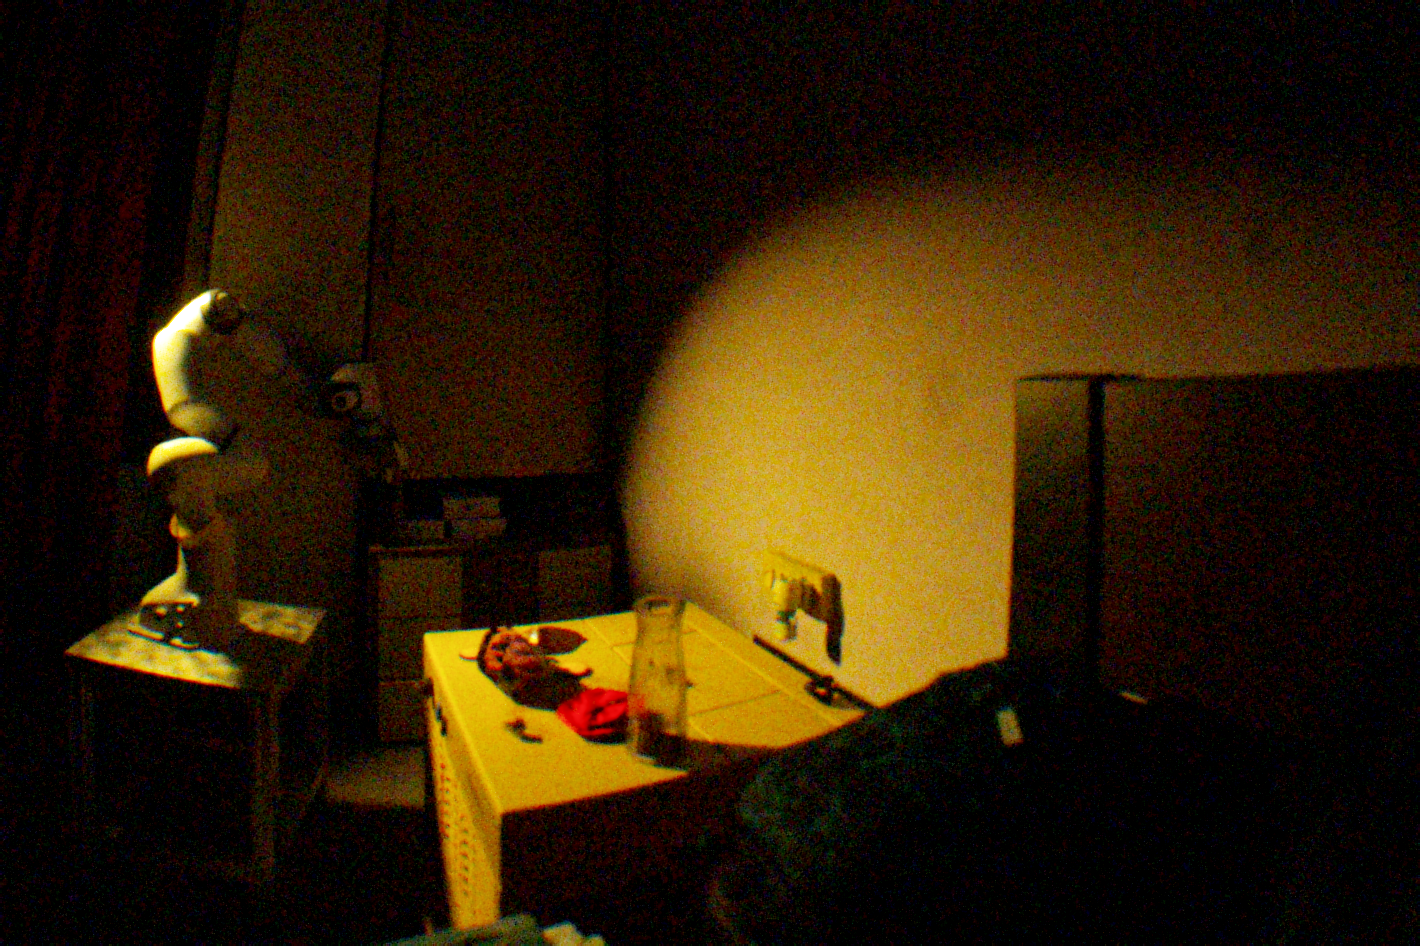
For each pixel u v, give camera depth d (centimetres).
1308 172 51.3
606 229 220.0
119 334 168.8
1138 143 70.5
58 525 146.7
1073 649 54.9
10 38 186.2
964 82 98.4
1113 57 75.1
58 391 157.6
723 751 69.7
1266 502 44.0
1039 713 42.7
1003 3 92.9
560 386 197.1
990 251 89.2
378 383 182.1
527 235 209.4
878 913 31.7
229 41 218.0
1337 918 17.2
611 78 233.7
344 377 165.9
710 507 142.6
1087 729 40.0
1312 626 36.4
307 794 100.6
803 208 131.7
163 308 186.1
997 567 75.4
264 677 95.5
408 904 85.6
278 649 106.6
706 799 64.4
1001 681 46.9
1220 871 34.1
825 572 104.2
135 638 100.3
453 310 195.3
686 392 161.3
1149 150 69.0
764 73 150.7
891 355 103.4
